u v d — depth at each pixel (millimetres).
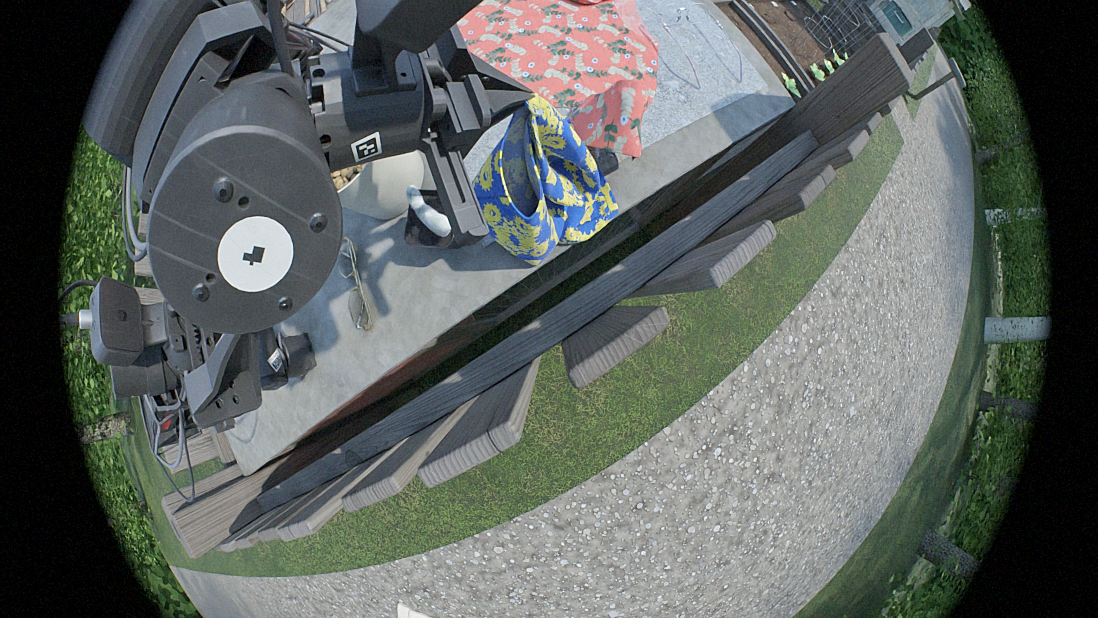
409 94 108
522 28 383
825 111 314
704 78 381
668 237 351
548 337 343
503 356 341
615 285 347
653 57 380
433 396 338
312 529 156
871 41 156
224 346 87
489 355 341
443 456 164
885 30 754
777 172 359
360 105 93
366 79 90
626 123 280
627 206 367
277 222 51
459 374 340
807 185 195
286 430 342
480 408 251
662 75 380
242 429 338
